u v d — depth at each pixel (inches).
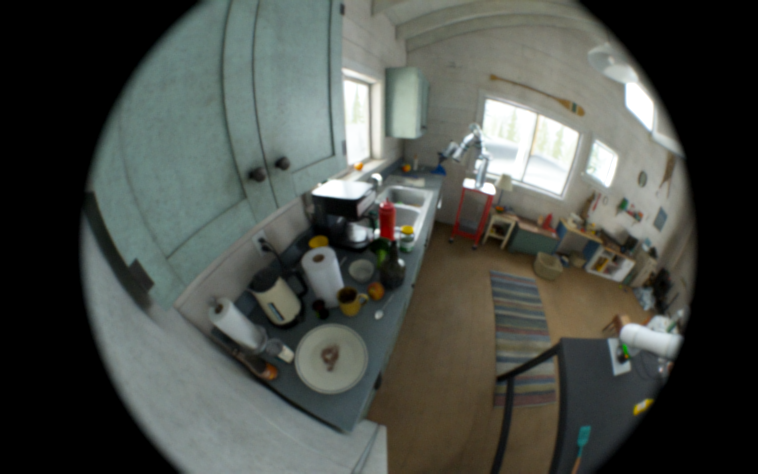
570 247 87.75
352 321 26.05
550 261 79.43
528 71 43.63
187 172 6.47
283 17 5.46
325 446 7.95
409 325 61.65
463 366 48.53
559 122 53.39
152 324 4.16
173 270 6.44
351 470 5.49
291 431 7.83
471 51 48.88
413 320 63.24
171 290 6.21
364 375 19.71
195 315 15.02
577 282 71.29
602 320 47.90
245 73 6.78
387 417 36.91
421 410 38.38
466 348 53.50
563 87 38.75
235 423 4.15
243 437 3.45
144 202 3.75
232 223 11.13
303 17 7.01
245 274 24.36
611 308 50.95
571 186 67.52
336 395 17.27
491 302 67.93
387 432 33.15
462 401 39.29
